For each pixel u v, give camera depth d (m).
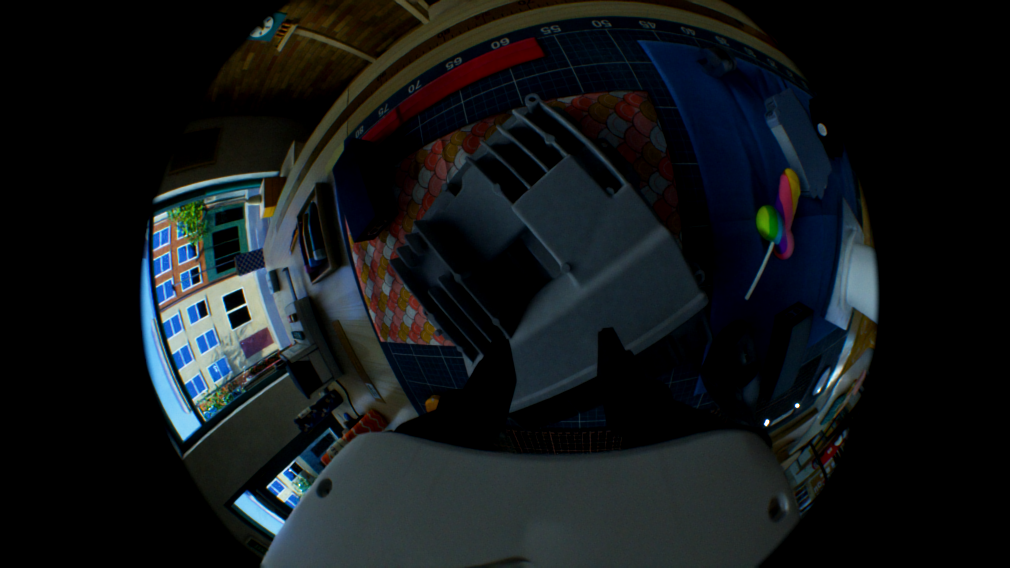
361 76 0.134
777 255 0.074
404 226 0.185
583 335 0.124
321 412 0.402
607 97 0.097
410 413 0.325
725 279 0.112
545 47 0.089
